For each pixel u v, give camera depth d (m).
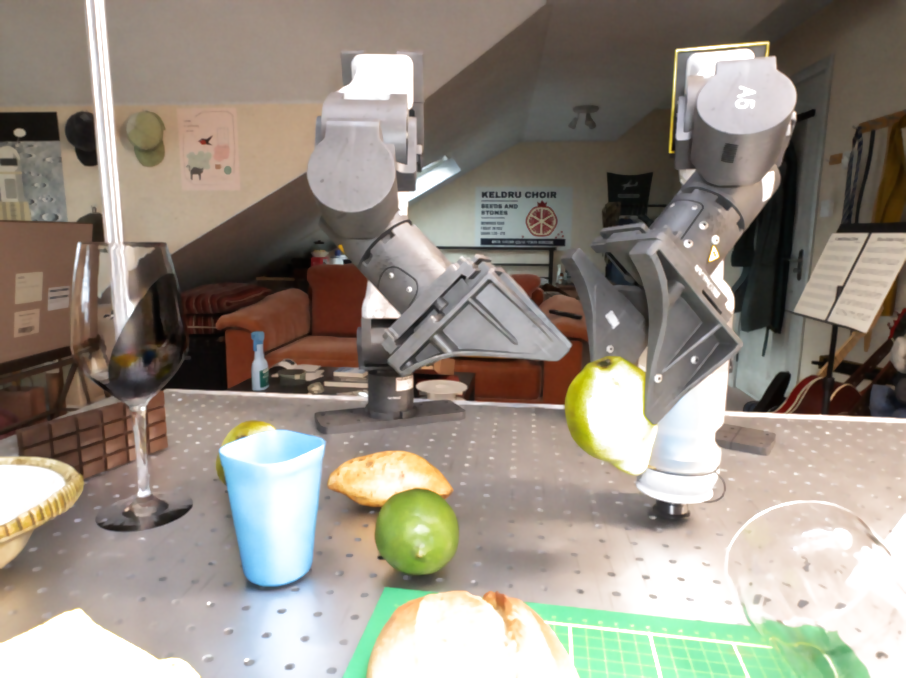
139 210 3.119
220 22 2.657
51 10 2.665
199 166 3.050
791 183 3.530
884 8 2.759
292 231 4.313
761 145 0.376
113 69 2.882
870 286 1.758
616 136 5.853
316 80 2.856
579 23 2.728
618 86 3.881
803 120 3.495
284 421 0.816
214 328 3.555
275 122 2.981
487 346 0.436
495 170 6.249
